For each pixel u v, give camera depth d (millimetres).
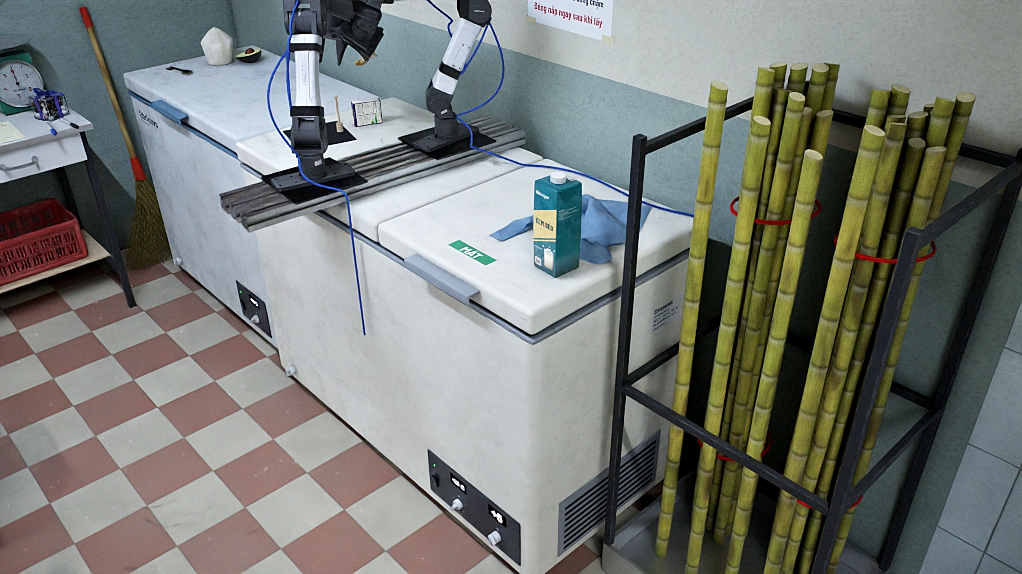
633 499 2272
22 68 2934
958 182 1578
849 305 1624
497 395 1846
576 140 2304
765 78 1573
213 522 2317
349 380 2438
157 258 3591
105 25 3260
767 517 2261
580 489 2036
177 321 3174
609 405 1980
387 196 2086
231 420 2683
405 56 2758
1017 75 1437
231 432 2634
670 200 2130
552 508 1983
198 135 2721
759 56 1791
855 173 1344
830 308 1468
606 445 2047
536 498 1919
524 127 2446
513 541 2038
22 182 3273
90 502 2386
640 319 1924
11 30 3049
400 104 2664
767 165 1662
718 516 2140
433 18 2574
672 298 1990
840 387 1715
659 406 1767
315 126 1996
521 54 2340
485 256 1820
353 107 2465
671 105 2015
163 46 3443
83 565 2196
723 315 1663
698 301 1733
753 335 1824
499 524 2060
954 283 1656
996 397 1679
